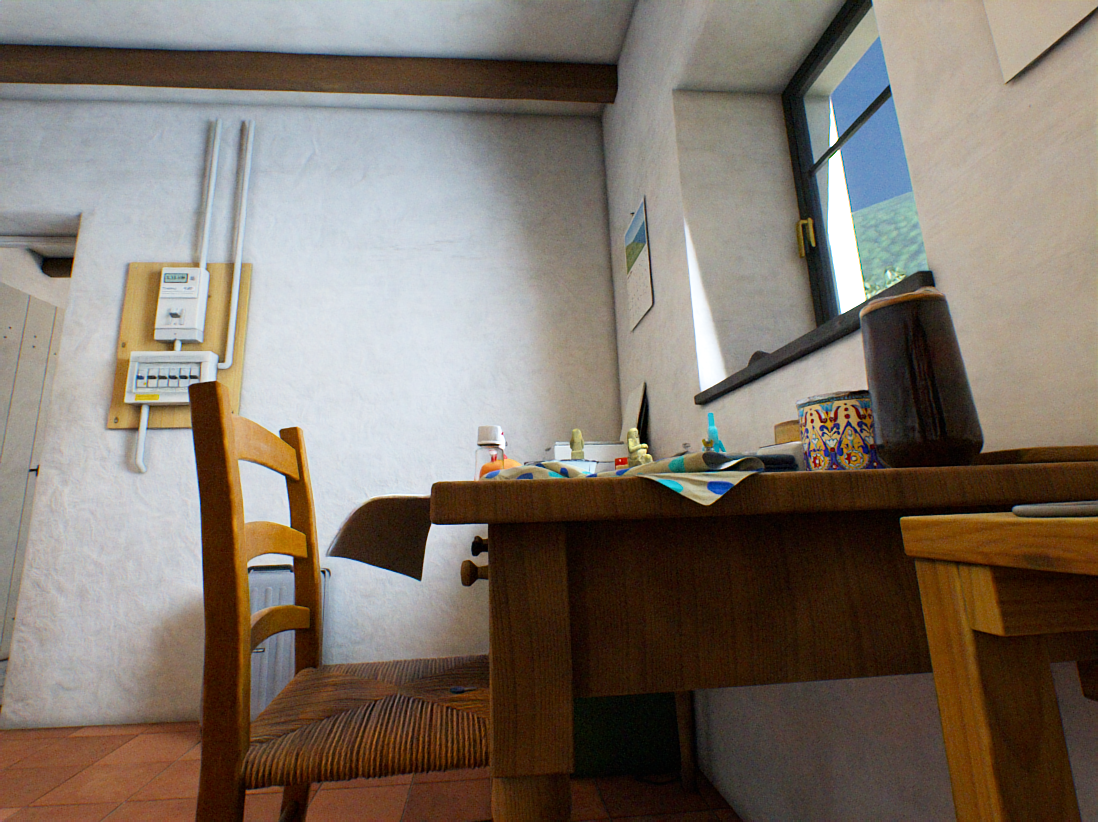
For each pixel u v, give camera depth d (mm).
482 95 2429
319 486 2244
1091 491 395
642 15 2039
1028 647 250
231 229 2459
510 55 2372
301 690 861
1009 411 619
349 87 2358
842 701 914
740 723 1291
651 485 369
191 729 1936
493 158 2653
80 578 2092
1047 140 573
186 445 2237
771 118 1755
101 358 2284
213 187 2449
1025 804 234
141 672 2038
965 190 674
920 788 746
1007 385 621
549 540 391
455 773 1563
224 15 2136
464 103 2643
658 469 432
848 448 518
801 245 1593
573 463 1137
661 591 407
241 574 668
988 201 643
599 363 2466
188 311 2280
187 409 2249
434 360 2405
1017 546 221
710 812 1320
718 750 1414
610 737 1543
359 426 2314
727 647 402
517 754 358
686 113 1730
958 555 250
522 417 2379
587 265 2567
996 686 245
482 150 2658
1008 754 239
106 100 2547
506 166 2649
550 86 2396
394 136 2634
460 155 2642
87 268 2367
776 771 1129
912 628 416
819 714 979
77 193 2439
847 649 409
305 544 1036
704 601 408
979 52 651
